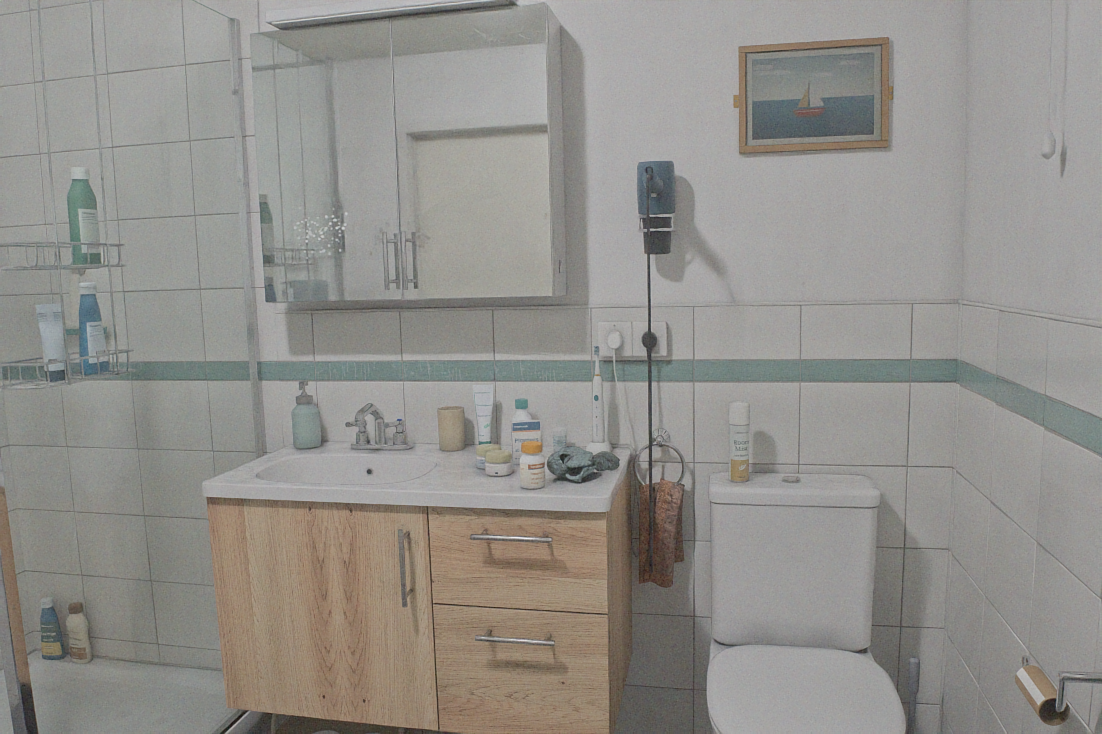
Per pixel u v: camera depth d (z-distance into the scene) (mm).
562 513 1645
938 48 1801
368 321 2154
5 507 1405
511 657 1710
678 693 2114
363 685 1792
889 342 1897
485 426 2053
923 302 1869
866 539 1790
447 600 1723
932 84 1814
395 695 1779
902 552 1953
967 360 1784
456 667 1739
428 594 1730
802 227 1912
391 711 1786
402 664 1765
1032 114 1416
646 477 2057
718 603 1882
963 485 1810
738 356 1972
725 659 1740
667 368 2010
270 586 1807
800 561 1826
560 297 2052
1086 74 1197
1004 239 1571
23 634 1438
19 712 1432
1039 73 1379
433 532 1708
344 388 2193
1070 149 1261
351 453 2061
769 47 1859
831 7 1836
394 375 2159
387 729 2169
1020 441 1463
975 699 1698
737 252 1950
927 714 1990
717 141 1926
